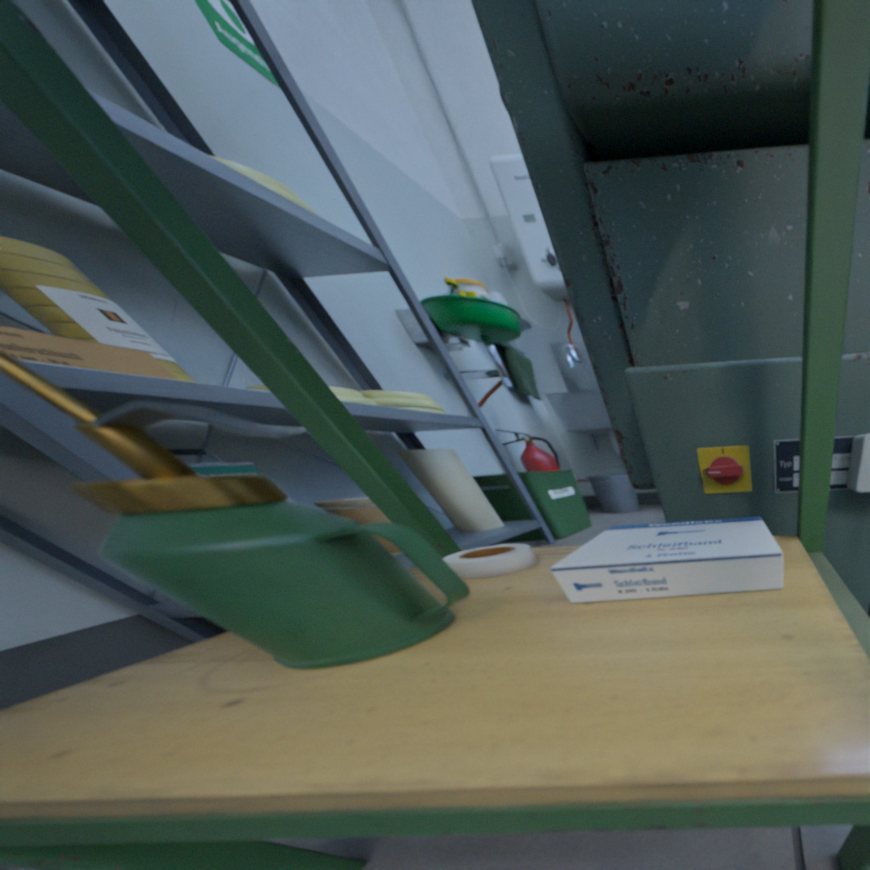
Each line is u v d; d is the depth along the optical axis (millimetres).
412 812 112
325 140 677
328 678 157
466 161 1286
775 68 249
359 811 113
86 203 588
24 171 507
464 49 1137
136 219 196
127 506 117
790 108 273
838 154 183
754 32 239
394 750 114
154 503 118
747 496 449
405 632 177
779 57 246
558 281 1418
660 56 245
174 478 119
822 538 355
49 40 565
